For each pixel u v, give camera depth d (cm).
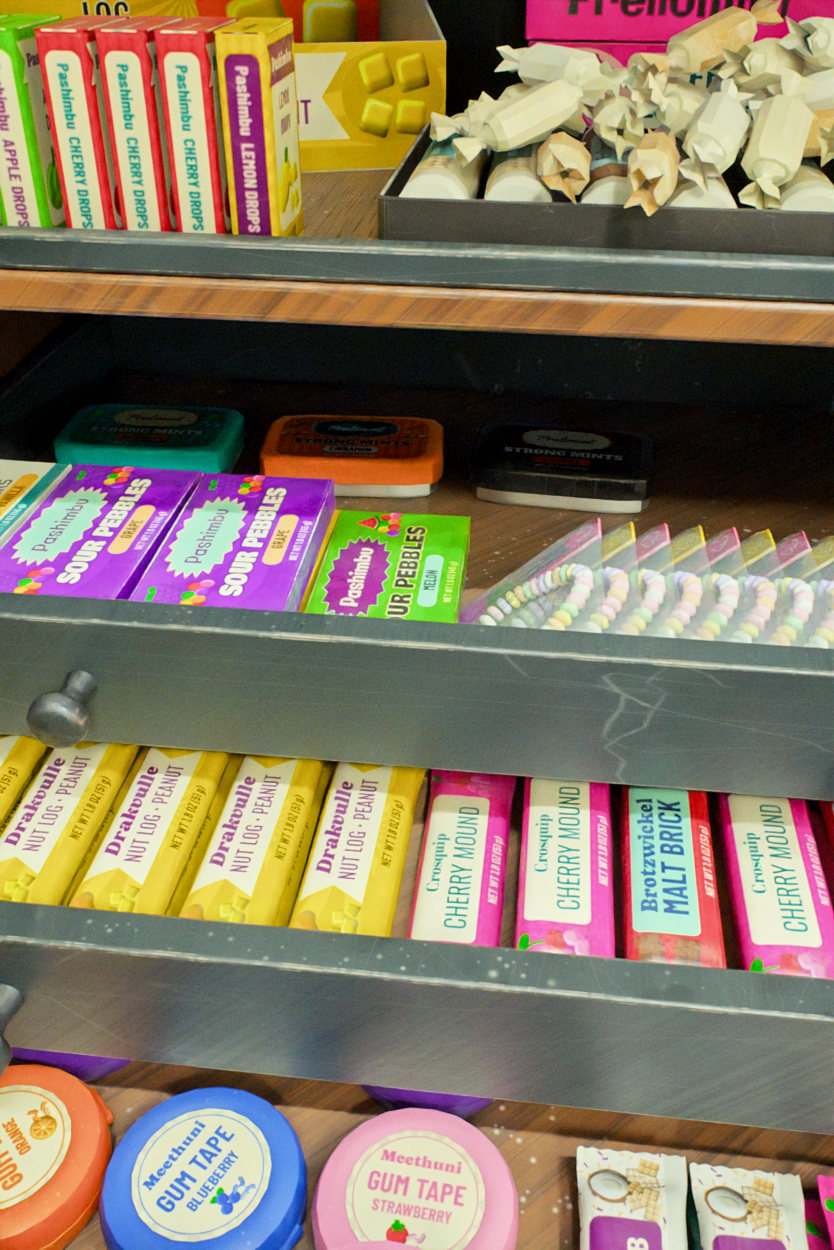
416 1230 35.5
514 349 67.6
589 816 42.2
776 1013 32.4
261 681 39.4
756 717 37.8
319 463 56.4
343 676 38.8
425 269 34.6
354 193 45.4
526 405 67.8
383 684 38.8
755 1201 36.4
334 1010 34.5
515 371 68.3
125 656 39.5
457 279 34.7
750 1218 35.5
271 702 39.8
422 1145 37.9
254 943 34.4
